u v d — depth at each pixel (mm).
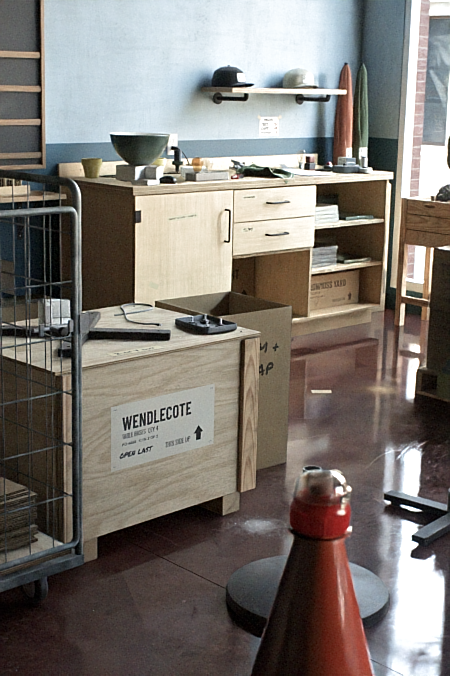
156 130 6151
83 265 5721
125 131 6010
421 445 4527
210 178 5751
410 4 6845
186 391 3527
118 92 5934
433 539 3546
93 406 3275
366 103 7007
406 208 6608
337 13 6949
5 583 2867
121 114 5973
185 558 3406
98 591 3173
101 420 3305
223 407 3658
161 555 3423
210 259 5748
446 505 3777
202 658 2818
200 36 6244
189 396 3540
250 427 3739
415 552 3488
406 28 6891
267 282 6554
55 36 5613
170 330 3597
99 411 3294
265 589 3094
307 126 6946
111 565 3345
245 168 6061
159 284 5547
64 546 2961
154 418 3452
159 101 6130
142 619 3015
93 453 3306
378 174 6522
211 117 6403
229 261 5842
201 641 2904
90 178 5745
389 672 2771
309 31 6812
